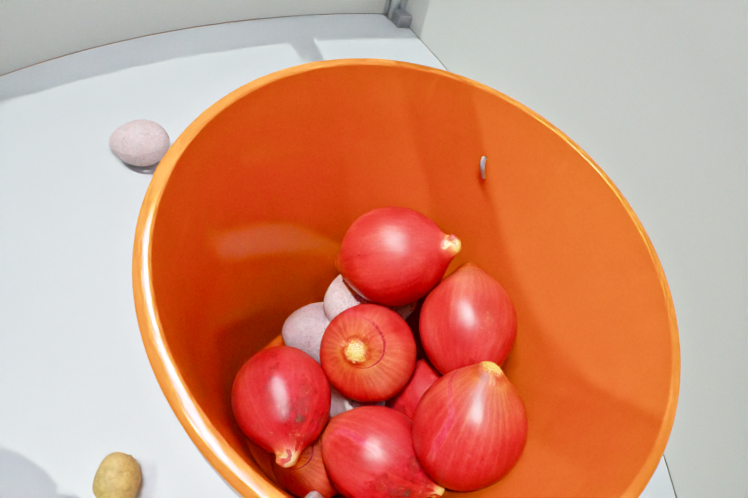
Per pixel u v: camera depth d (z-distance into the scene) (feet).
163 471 1.337
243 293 1.095
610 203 0.642
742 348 0.943
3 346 1.469
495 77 1.770
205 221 0.767
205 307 0.874
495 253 0.955
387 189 0.986
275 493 0.448
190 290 0.761
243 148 0.750
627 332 0.633
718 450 1.080
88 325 1.502
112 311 1.521
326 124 0.814
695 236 1.048
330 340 0.992
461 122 0.779
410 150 0.878
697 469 1.182
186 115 1.877
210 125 0.643
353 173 0.947
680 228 1.103
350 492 0.935
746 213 0.823
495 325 0.859
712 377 1.086
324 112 0.786
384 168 0.933
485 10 1.621
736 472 0.997
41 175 1.750
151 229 0.559
